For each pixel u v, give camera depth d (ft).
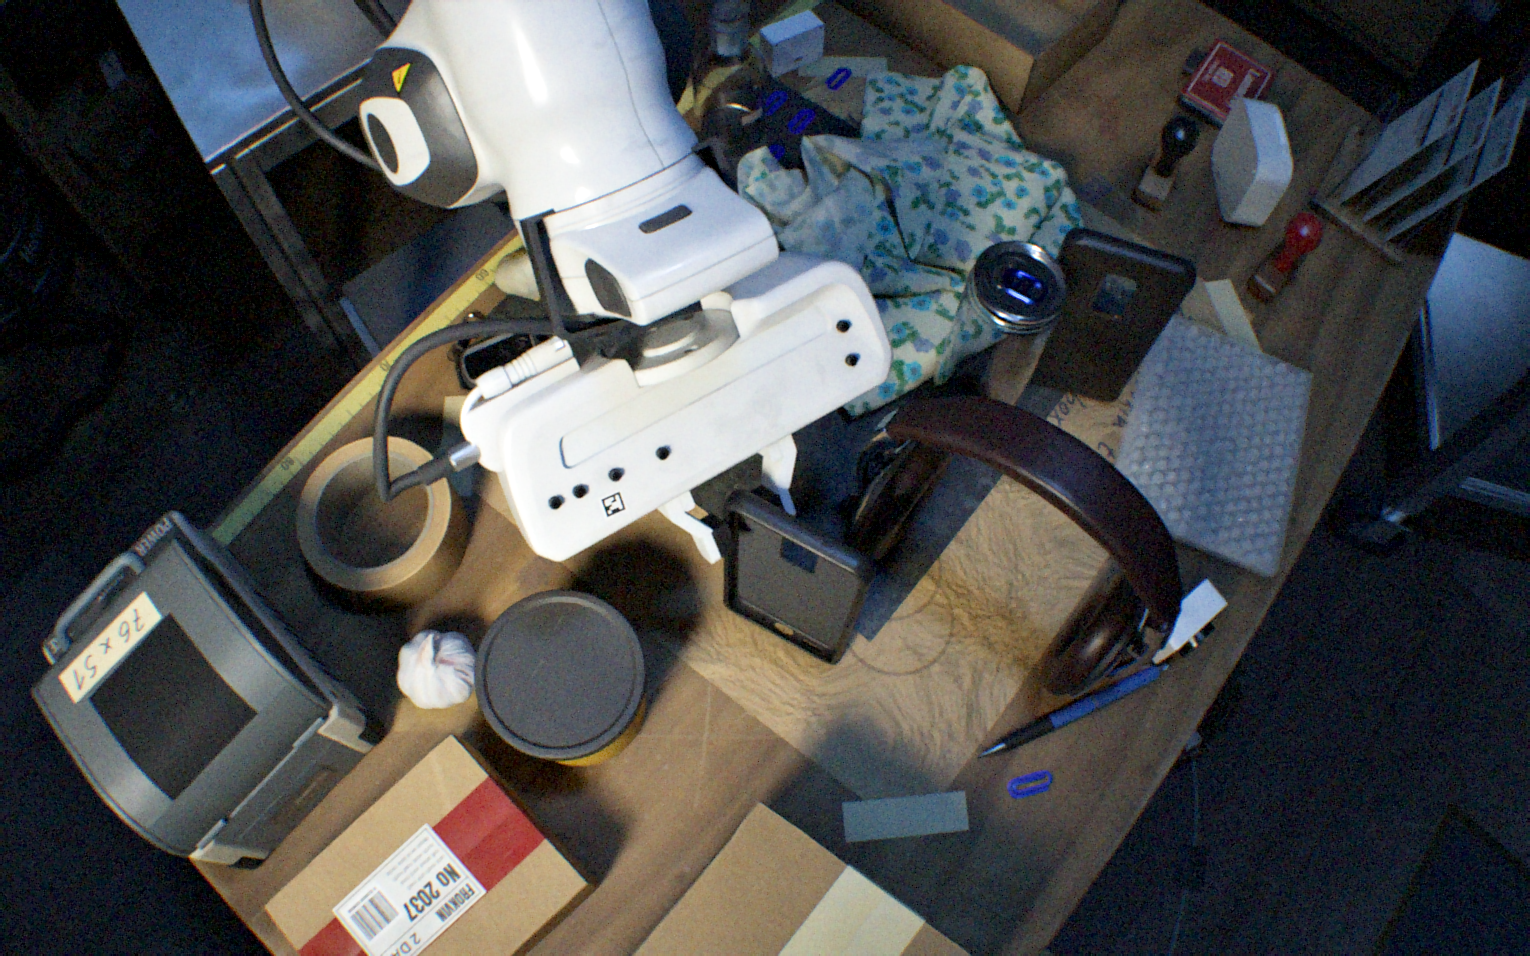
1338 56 6.634
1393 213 2.411
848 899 1.614
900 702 2.081
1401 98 6.496
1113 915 4.476
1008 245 1.882
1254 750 4.757
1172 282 1.846
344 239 5.952
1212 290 2.460
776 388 1.630
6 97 4.160
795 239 2.371
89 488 5.342
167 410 5.526
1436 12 5.676
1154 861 4.567
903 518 1.938
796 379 1.641
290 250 3.070
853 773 2.027
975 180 2.402
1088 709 2.040
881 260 2.298
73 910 4.436
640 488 1.582
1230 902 4.472
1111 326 2.047
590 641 1.856
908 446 1.952
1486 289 4.732
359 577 2.025
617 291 1.289
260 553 2.210
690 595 2.171
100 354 5.684
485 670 1.833
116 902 4.466
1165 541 1.599
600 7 1.263
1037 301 1.835
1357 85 6.522
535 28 1.238
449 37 1.288
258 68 2.706
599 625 1.867
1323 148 2.664
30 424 5.508
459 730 2.064
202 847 1.664
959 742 2.048
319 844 1.968
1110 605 1.818
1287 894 4.472
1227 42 2.822
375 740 1.995
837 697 2.087
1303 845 4.560
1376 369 2.380
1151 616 1.685
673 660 2.120
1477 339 4.607
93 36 5.992
